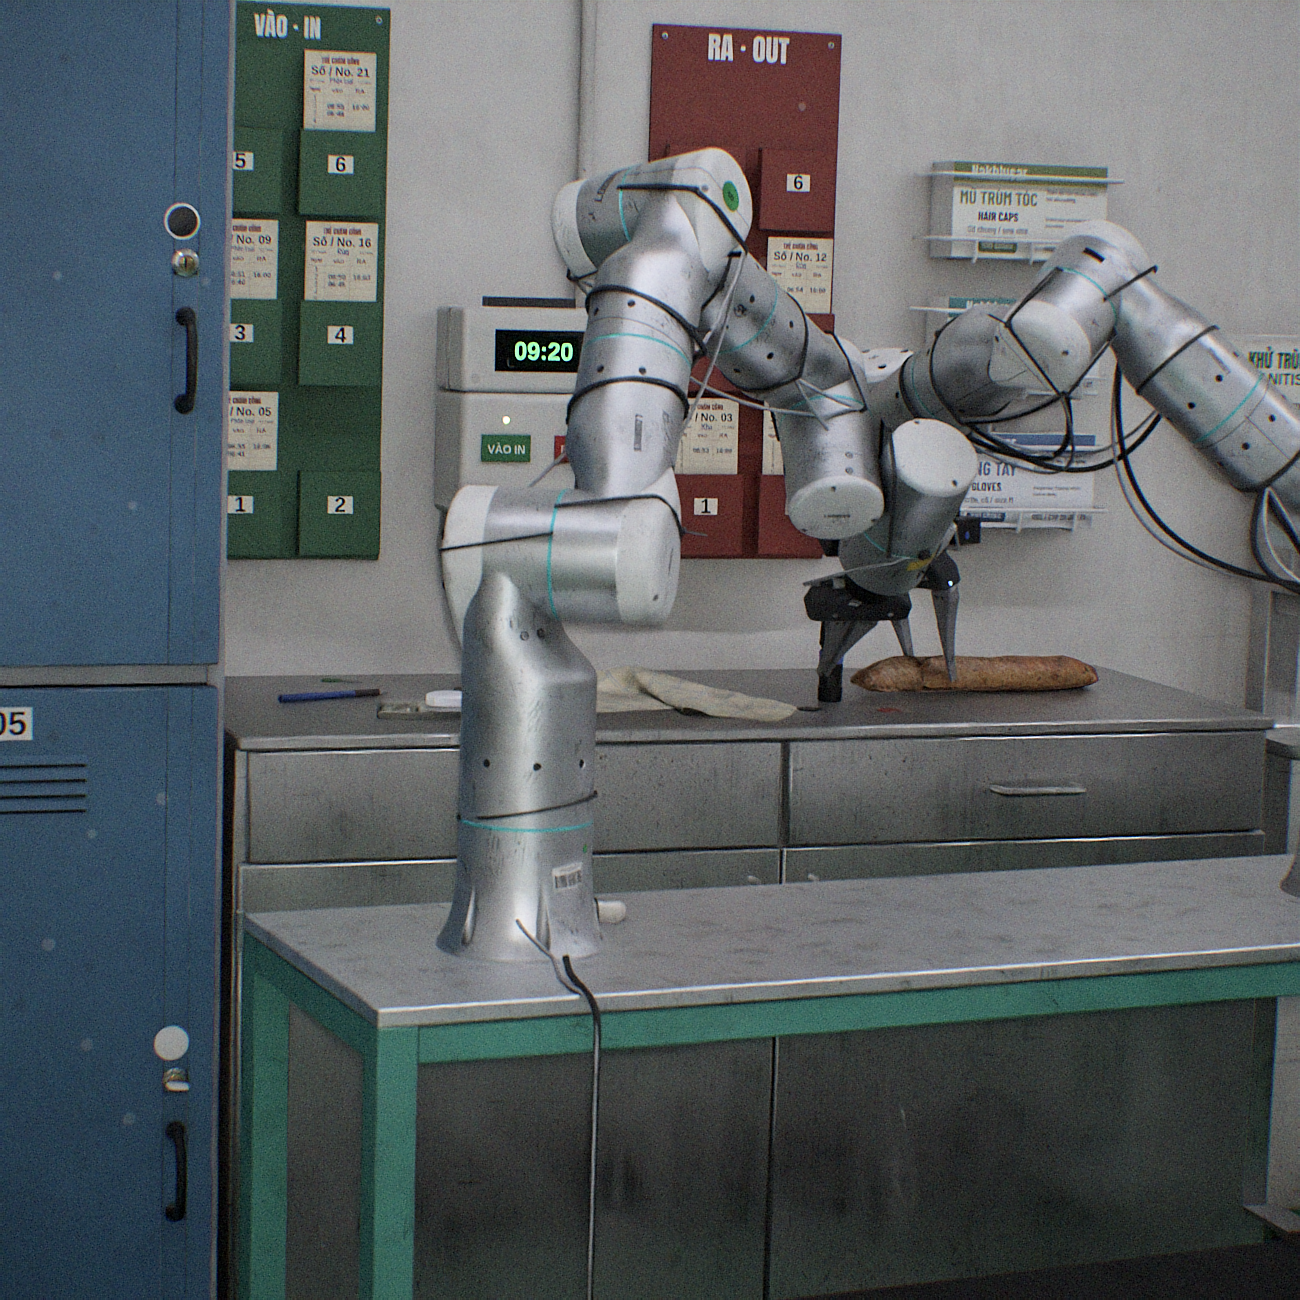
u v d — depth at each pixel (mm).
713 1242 3570
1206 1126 3761
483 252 3825
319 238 3701
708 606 3978
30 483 3217
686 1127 3541
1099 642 4164
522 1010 2708
